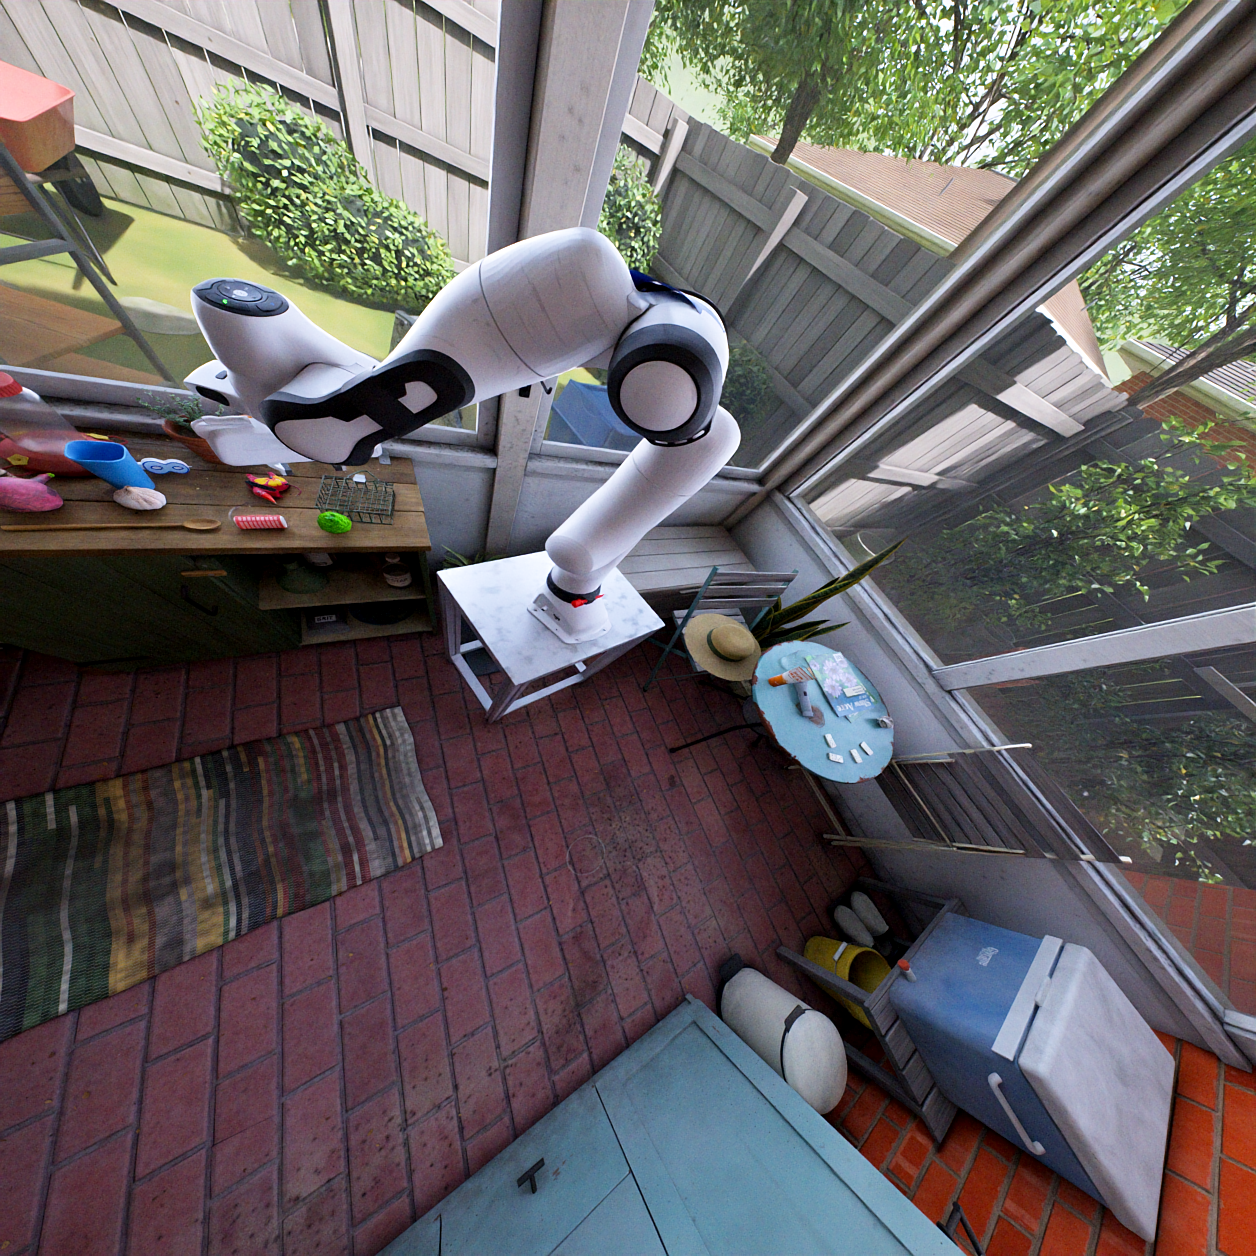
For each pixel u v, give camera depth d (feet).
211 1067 2.607
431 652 4.804
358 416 1.209
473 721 4.530
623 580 3.380
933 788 4.333
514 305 0.985
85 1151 2.293
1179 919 3.228
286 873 3.236
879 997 3.399
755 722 4.669
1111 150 2.615
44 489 1.955
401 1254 2.346
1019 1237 2.476
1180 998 3.157
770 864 4.941
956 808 4.171
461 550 5.088
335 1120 2.673
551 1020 3.365
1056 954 3.304
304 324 1.236
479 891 3.671
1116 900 3.436
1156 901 3.321
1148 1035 2.995
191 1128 2.456
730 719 6.032
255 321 1.149
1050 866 3.798
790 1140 2.367
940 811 4.304
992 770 3.918
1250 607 2.664
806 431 4.801
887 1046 3.221
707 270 8.754
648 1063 3.166
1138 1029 2.991
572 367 1.197
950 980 3.362
